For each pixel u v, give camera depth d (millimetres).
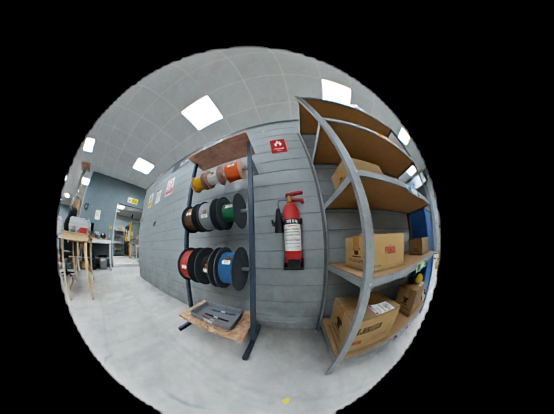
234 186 886
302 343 469
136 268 2201
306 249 667
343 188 330
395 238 191
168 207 1239
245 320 613
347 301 397
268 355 419
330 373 157
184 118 972
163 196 1342
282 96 681
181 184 1180
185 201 1104
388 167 272
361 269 306
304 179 688
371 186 253
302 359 336
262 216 786
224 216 621
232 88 563
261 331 661
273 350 457
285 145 743
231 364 353
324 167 630
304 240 674
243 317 649
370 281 196
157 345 340
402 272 121
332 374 146
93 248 994
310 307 616
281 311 684
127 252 4172
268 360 379
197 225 699
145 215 1600
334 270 476
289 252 592
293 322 644
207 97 664
